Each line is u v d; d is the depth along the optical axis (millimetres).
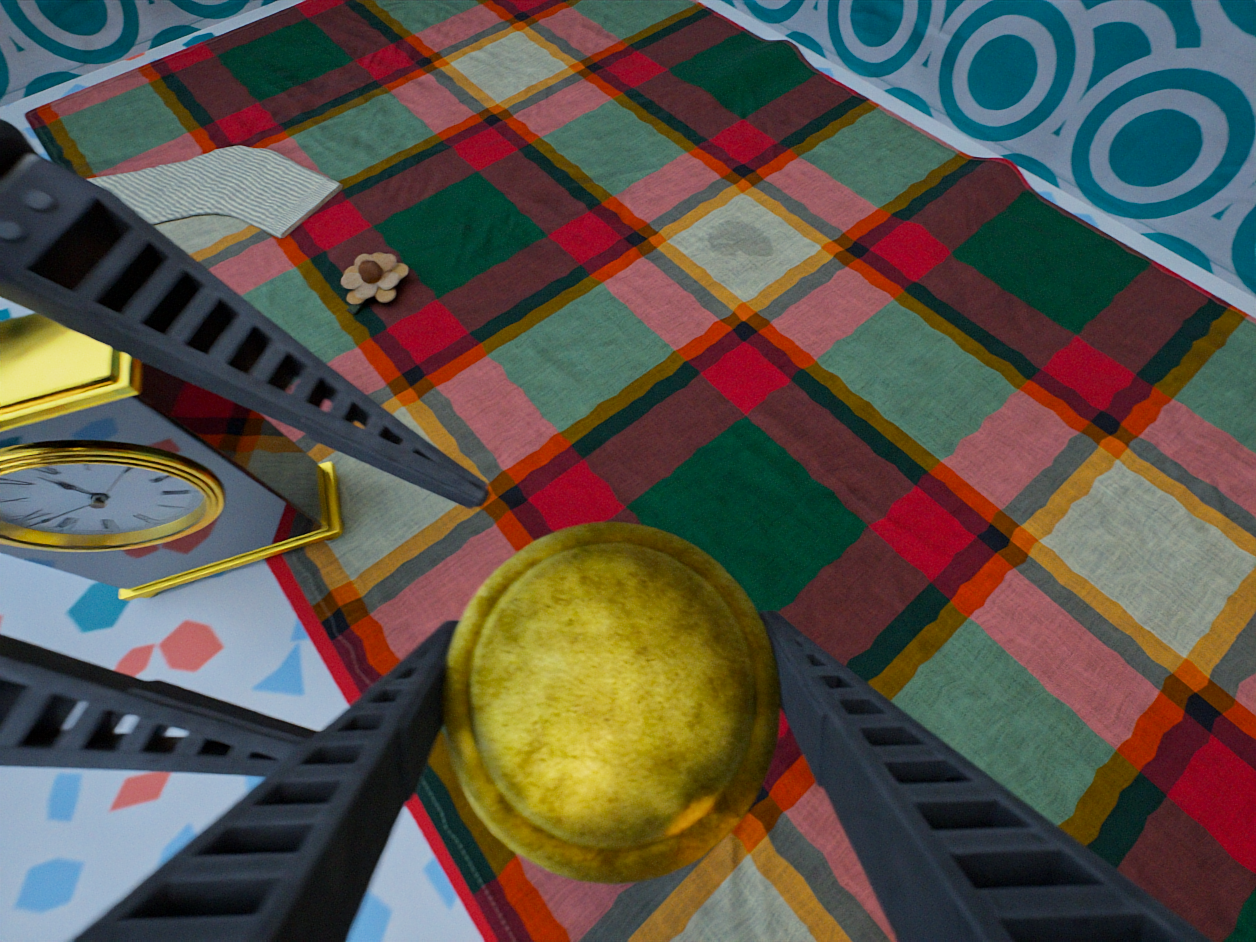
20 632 326
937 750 85
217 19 613
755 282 431
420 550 342
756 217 463
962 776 81
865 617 318
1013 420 373
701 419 378
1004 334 404
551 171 494
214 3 603
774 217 462
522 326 417
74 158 516
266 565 341
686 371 396
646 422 378
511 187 486
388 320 422
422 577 334
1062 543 335
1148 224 439
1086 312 412
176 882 66
